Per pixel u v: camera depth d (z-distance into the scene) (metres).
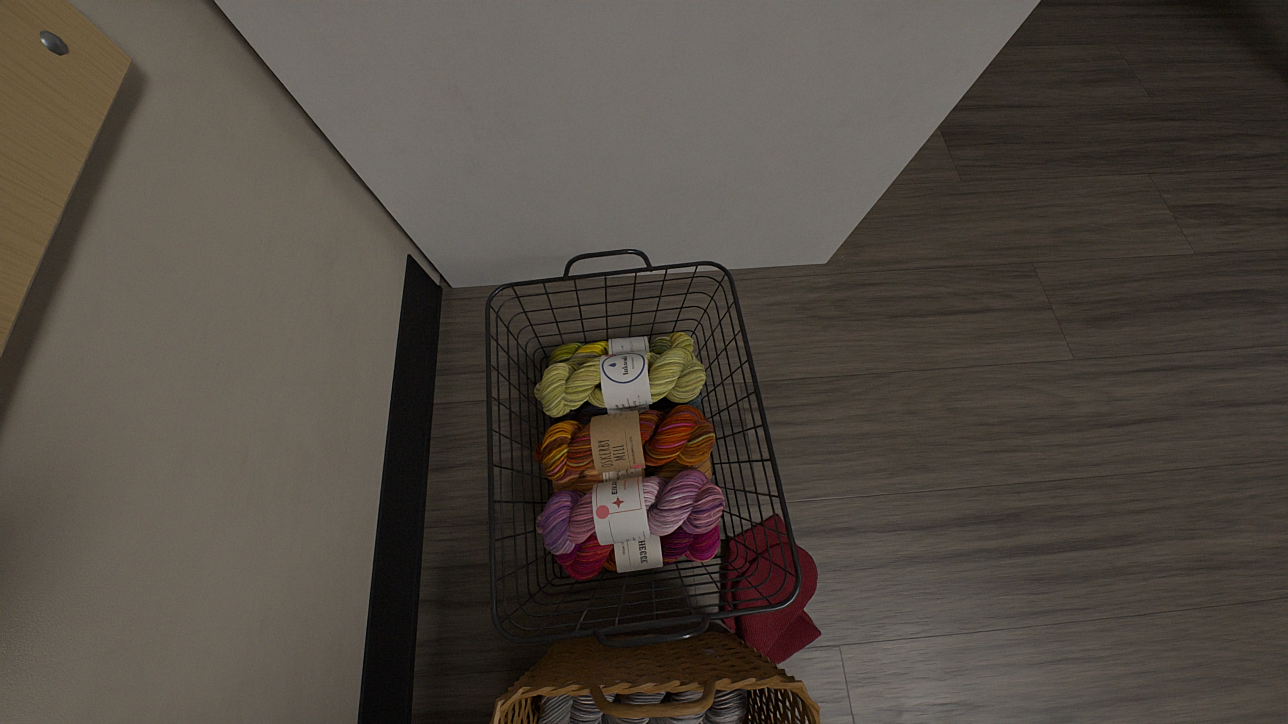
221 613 0.282
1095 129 0.776
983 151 0.760
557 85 0.361
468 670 0.509
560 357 0.572
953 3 0.315
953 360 0.630
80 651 0.206
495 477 0.583
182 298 0.271
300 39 0.308
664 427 0.484
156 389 0.252
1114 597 0.525
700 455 0.485
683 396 0.513
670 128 0.413
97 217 0.226
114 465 0.227
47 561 0.196
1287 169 0.745
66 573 0.203
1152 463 0.578
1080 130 0.776
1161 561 0.538
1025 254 0.689
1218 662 0.500
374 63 0.331
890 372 0.625
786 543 0.547
